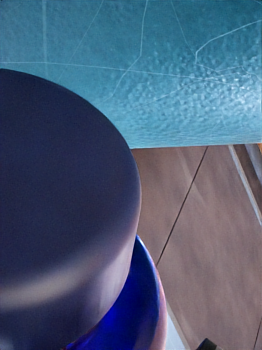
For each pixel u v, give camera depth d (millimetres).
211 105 290
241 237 777
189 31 273
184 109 294
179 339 612
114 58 285
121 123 306
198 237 689
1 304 92
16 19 286
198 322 652
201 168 729
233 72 278
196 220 693
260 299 785
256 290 781
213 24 270
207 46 274
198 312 656
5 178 102
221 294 705
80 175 104
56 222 99
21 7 284
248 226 800
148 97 293
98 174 105
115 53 284
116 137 111
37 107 112
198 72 281
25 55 293
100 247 98
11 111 111
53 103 113
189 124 301
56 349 101
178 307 627
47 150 107
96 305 102
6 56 295
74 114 112
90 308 101
